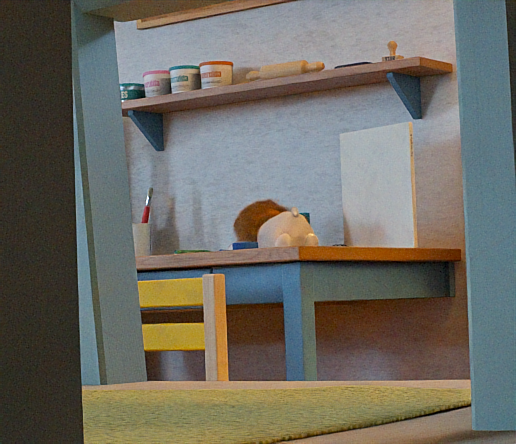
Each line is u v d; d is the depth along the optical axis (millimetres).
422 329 3152
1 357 200
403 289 2961
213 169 3509
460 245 3101
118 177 624
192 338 2665
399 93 3116
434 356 3132
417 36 3177
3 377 200
